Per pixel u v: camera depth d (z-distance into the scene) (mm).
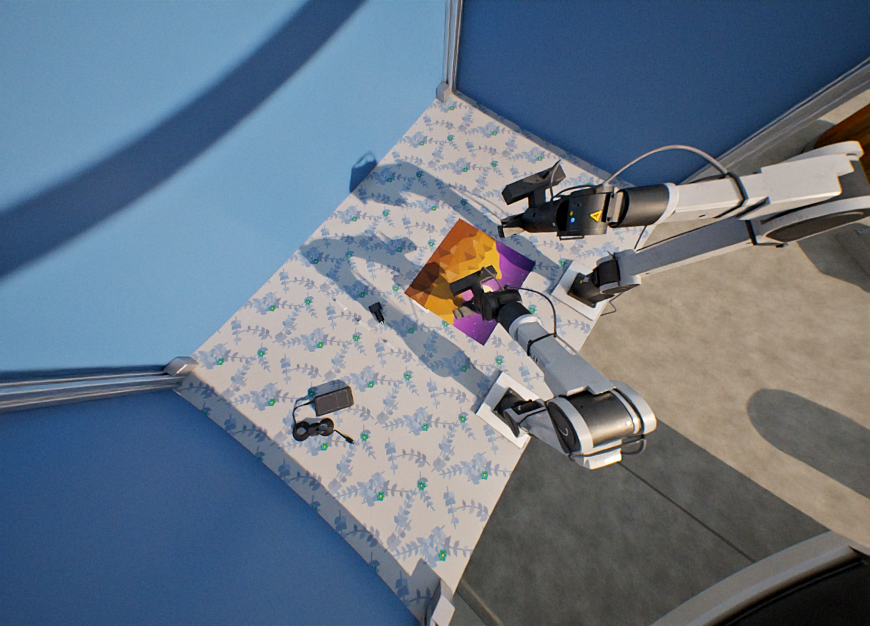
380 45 664
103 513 435
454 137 934
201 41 426
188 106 446
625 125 774
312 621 469
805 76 599
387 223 844
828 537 1293
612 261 644
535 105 863
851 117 1616
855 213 353
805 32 569
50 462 461
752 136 670
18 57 348
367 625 520
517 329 426
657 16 619
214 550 462
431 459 670
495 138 934
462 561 622
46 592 364
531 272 805
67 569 382
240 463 625
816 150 370
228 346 739
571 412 294
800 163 359
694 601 1222
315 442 678
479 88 928
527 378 724
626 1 626
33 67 355
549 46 739
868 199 346
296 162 639
